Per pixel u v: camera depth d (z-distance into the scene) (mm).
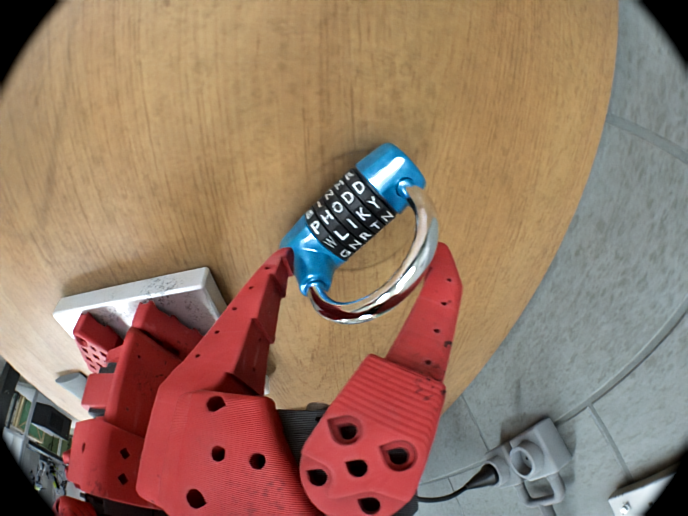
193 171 102
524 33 88
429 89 105
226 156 103
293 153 111
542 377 252
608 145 143
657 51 57
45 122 56
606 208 161
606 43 87
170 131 88
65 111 59
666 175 94
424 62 96
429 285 78
